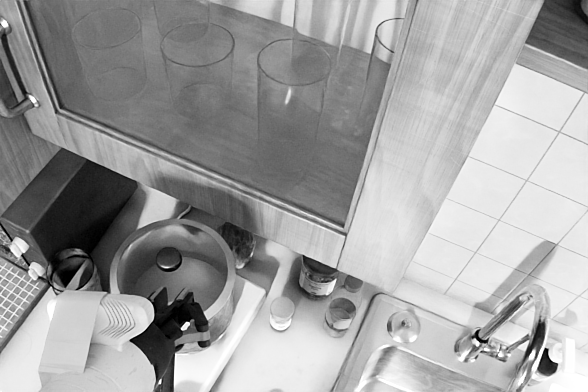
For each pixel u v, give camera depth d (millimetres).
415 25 264
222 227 1053
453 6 246
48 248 852
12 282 958
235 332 902
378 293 1033
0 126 516
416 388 1063
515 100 630
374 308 1010
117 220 1091
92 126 501
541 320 627
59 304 389
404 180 360
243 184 466
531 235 799
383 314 1005
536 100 614
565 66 369
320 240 468
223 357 876
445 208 845
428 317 1006
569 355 795
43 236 826
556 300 892
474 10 242
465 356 944
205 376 851
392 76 302
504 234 826
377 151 350
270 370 927
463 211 830
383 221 406
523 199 750
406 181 359
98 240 1019
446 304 1029
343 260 476
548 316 632
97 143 515
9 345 906
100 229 1011
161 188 526
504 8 233
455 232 879
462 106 290
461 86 280
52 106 500
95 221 981
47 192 828
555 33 387
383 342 971
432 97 295
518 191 743
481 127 295
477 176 759
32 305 940
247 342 956
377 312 1007
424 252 962
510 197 759
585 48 380
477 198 794
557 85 584
